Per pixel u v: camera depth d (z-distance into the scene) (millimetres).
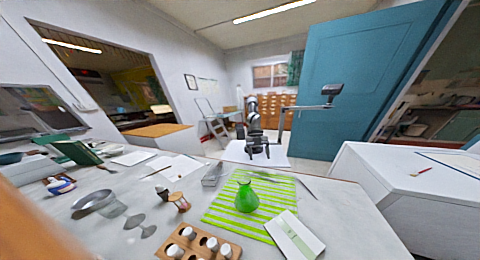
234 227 302
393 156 511
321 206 350
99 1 1089
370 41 963
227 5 1532
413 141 2307
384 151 556
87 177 538
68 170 603
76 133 1082
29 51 841
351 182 439
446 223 357
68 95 1014
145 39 1450
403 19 855
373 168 441
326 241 267
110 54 2918
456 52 1877
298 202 366
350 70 1101
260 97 2999
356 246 256
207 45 2418
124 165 626
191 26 1940
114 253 263
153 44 1536
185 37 1939
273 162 792
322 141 1593
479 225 327
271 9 1609
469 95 2075
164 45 1661
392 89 1110
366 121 1293
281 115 797
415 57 959
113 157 723
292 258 233
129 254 260
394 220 418
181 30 1858
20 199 83
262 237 278
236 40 2490
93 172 575
